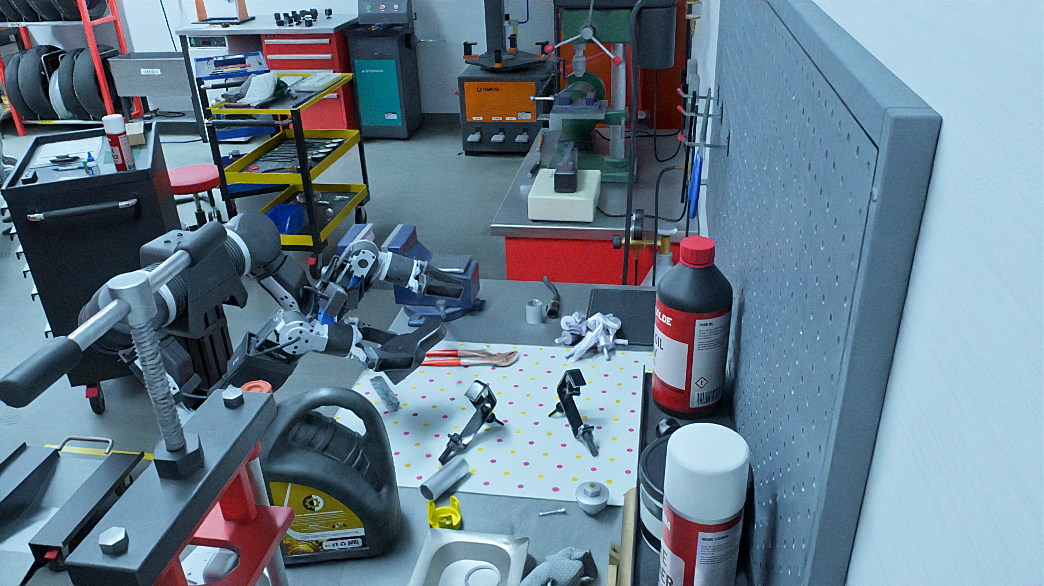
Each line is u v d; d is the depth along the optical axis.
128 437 2.931
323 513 1.105
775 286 0.685
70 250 2.756
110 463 2.617
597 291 1.876
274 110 3.657
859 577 0.460
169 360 1.267
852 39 0.522
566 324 1.658
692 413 0.983
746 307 0.892
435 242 4.428
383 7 6.054
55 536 2.323
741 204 0.993
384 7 6.060
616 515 1.221
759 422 0.746
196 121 6.486
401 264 1.496
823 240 0.497
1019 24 0.283
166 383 0.612
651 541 0.794
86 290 2.832
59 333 2.860
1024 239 0.272
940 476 0.341
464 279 1.750
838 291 0.450
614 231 2.348
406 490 1.289
